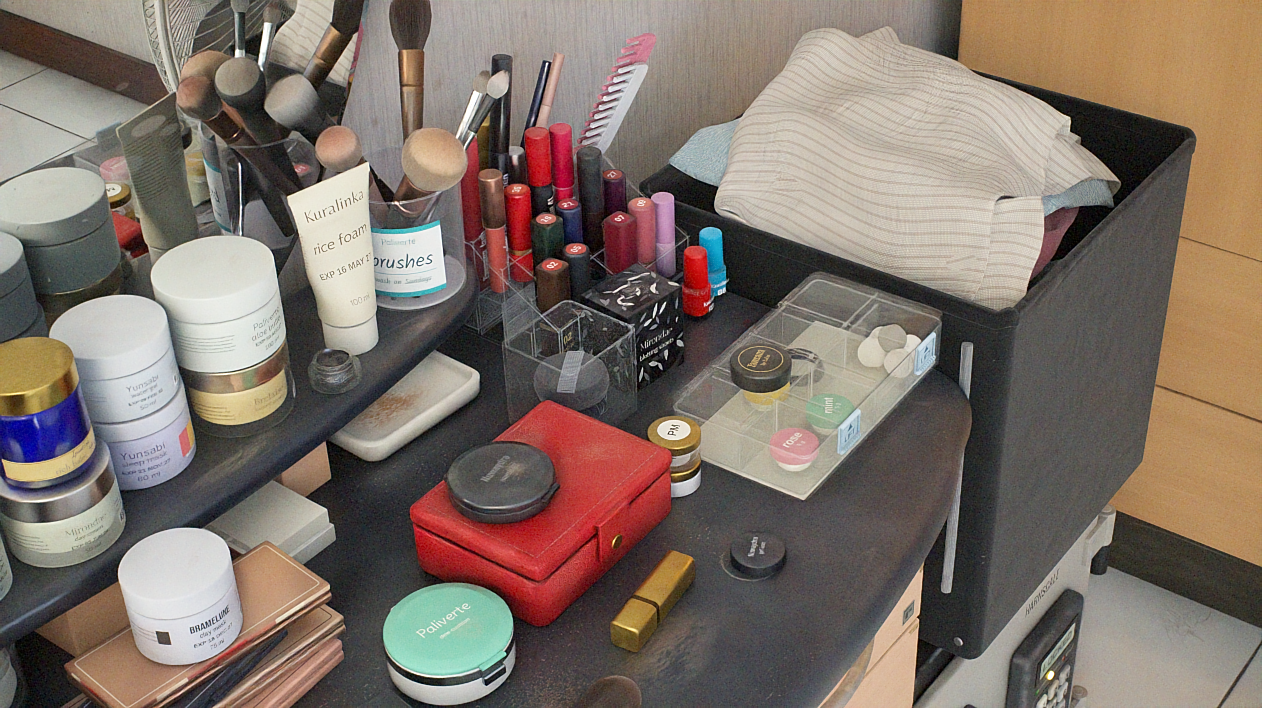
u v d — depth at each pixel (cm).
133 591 96.8
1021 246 130.8
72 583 100.5
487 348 132.6
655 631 107.5
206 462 108.6
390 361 117.0
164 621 97.0
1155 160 149.7
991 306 131.9
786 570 111.6
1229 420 195.8
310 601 103.7
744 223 138.4
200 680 99.2
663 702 102.8
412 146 114.6
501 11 136.6
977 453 133.5
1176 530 207.3
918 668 144.5
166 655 98.5
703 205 150.7
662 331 126.7
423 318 120.6
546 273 126.5
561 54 135.0
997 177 134.2
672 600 108.5
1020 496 139.9
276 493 115.5
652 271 128.1
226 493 107.0
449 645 102.7
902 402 125.4
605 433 115.2
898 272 135.2
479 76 118.1
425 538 110.3
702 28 159.8
